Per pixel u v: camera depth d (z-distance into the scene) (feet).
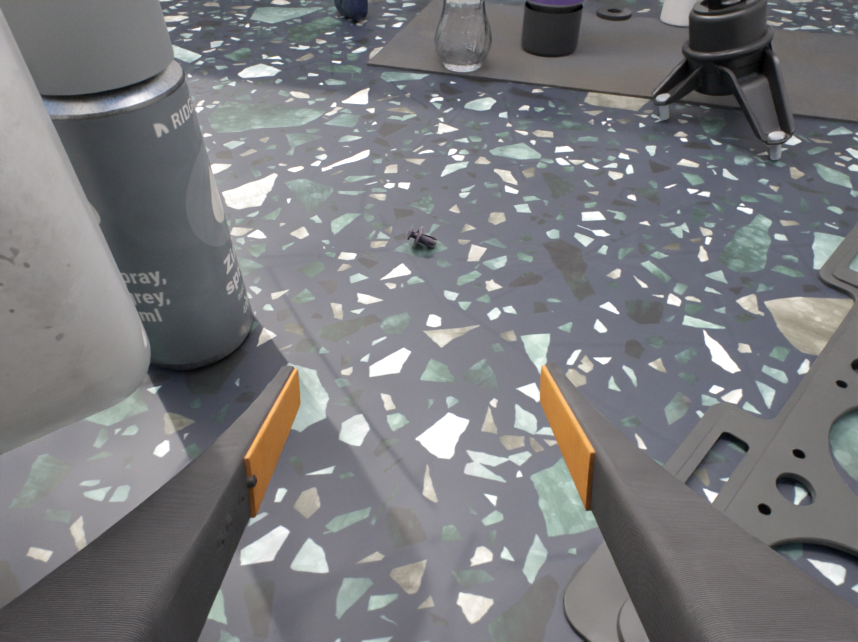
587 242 1.377
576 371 1.090
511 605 0.791
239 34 2.402
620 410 1.025
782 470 0.911
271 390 0.514
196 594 0.317
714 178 1.582
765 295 1.241
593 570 0.814
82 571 0.295
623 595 0.789
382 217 1.452
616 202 1.499
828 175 1.592
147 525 0.331
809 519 0.853
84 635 0.256
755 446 0.951
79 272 0.313
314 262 1.325
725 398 1.043
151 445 0.975
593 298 1.235
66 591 0.281
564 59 2.174
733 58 1.644
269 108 1.900
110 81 0.748
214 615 0.782
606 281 1.275
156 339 1.026
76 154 0.790
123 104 0.770
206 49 2.280
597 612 0.774
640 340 1.147
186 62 2.185
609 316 1.196
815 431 0.963
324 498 0.905
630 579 0.345
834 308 1.212
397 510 0.890
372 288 1.260
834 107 1.876
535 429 0.996
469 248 1.361
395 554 0.841
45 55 0.709
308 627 0.771
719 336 1.154
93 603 0.274
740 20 1.598
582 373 1.086
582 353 1.122
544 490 0.914
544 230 1.412
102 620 0.264
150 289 0.949
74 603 0.274
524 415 1.017
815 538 0.833
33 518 0.882
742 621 0.262
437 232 1.407
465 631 0.767
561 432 0.497
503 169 1.619
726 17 1.602
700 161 1.648
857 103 1.897
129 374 0.405
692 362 1.105
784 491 0.912
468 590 0.805
